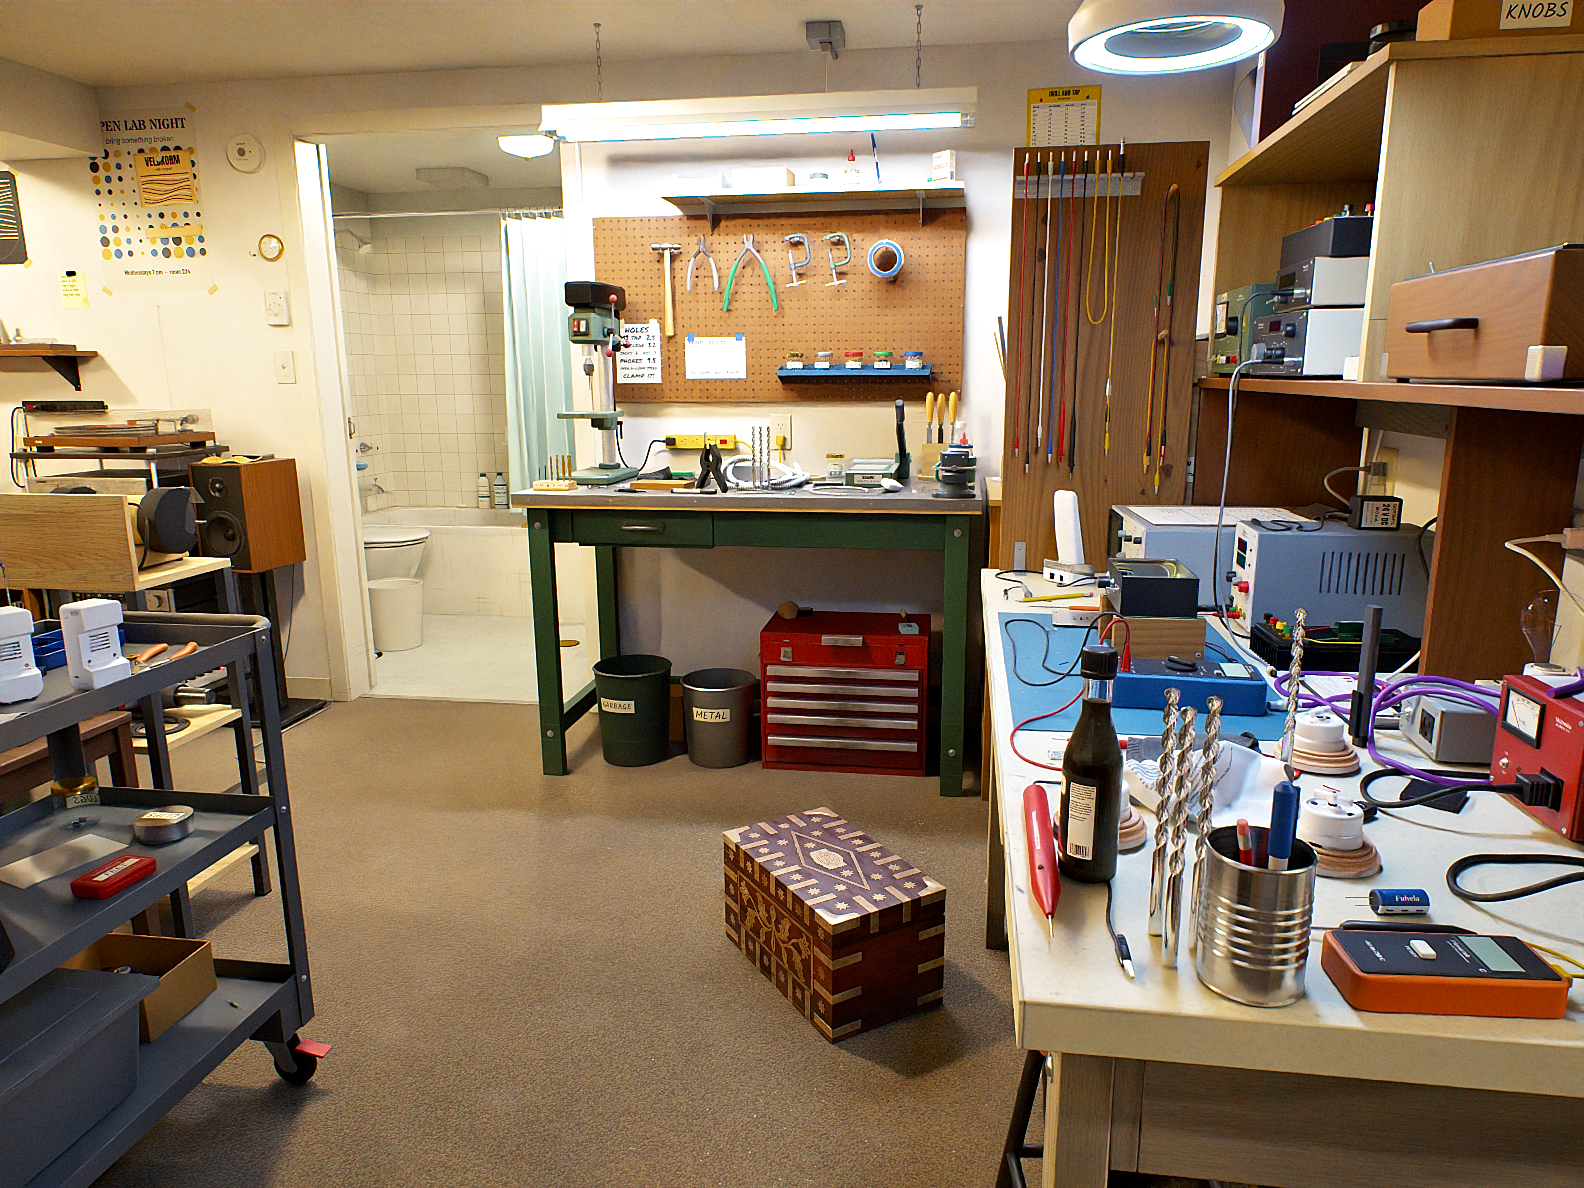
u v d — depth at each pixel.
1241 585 1.566
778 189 3.098
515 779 3.114
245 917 2.331
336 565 3.761
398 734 3.507
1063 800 0.812
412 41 3.046
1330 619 1.538
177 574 2.129
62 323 3.719
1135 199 1.910
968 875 2.507
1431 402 0.986
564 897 2.412
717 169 3.276
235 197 3.526
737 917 2.182
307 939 2.239
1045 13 2.835
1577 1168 0.666
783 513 2.905
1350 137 1.496
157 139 3.523
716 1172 1.582
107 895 1.445
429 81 3.349
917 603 3.476
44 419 3.811
